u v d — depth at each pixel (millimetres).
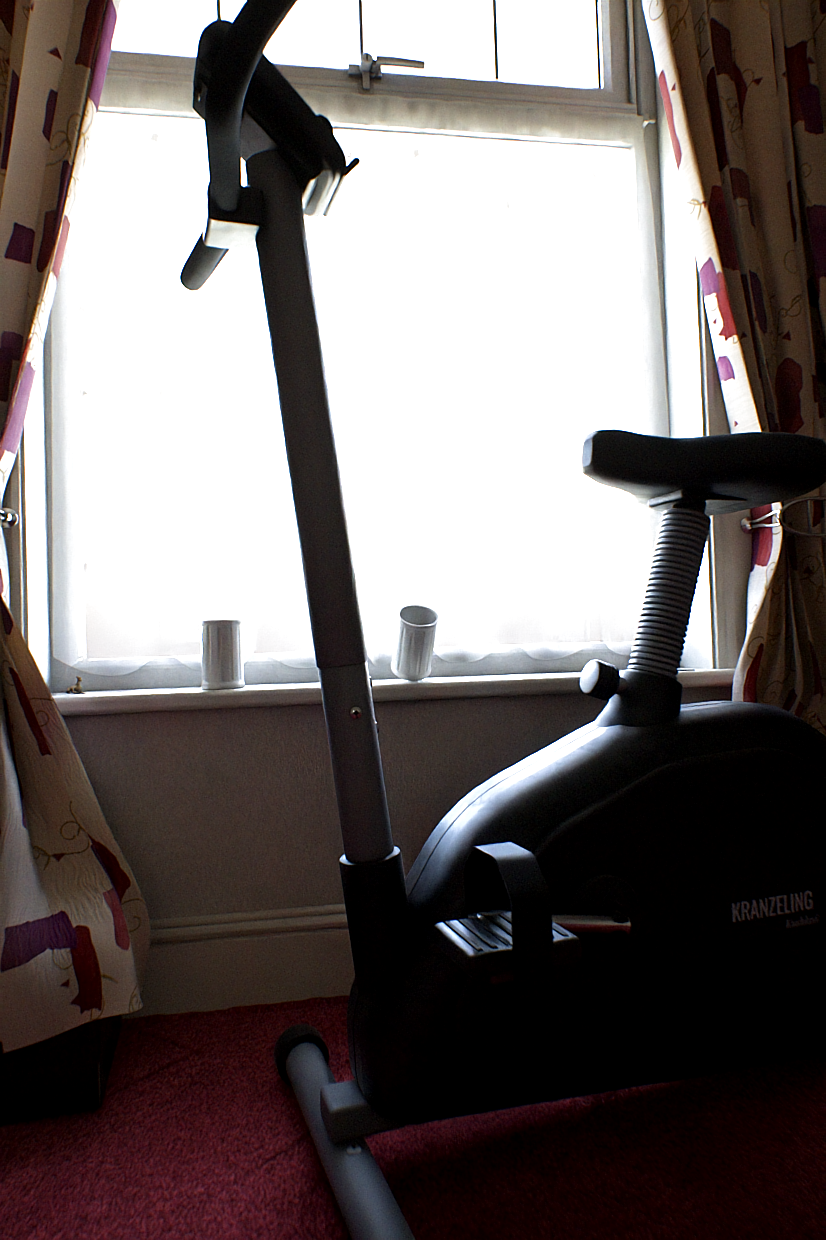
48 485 1529
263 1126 1066
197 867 1425
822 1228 851
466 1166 971
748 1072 1158
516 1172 957
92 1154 1018
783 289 1496
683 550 1102
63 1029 1081
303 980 1428
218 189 866
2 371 1298
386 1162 983
